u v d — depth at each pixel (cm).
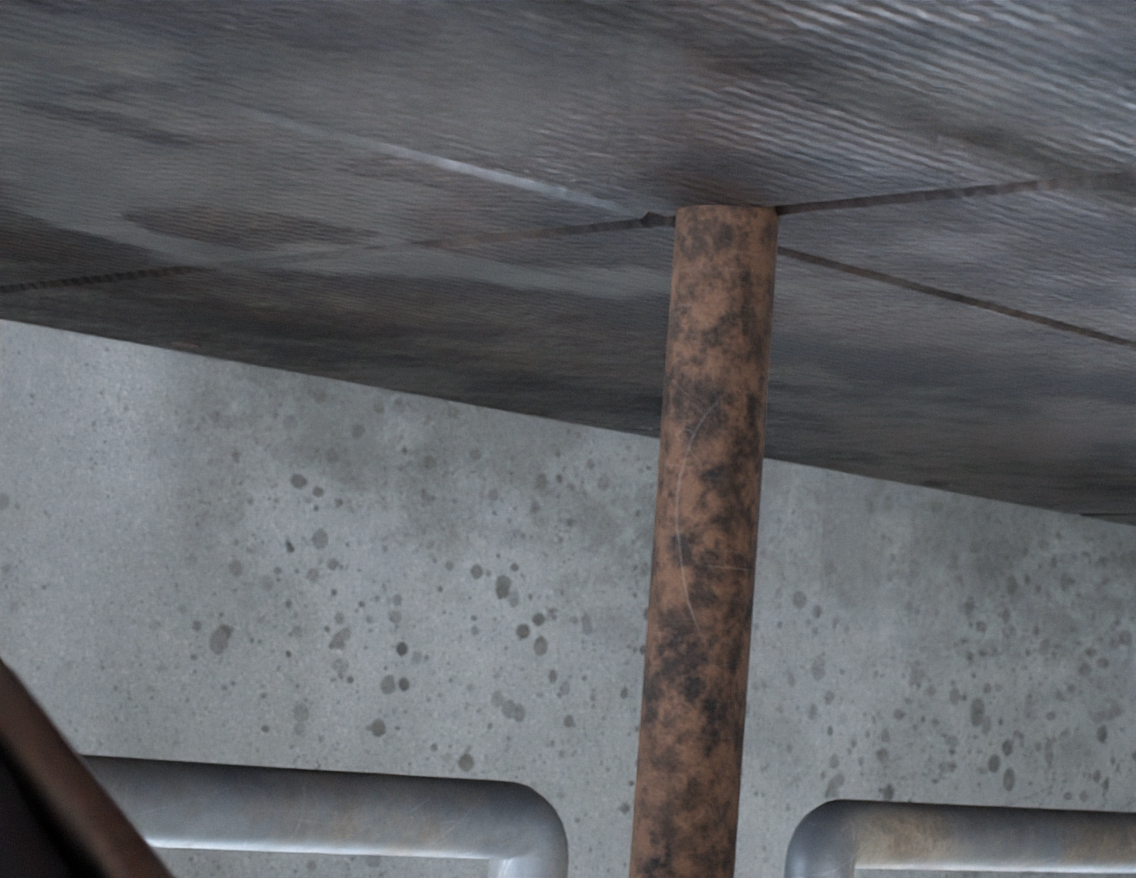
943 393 190.9
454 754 219.1
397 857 214.7
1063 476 238.9
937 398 193.7
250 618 205.3
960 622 264.4
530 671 225.0
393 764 214.6
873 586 255.4
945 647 262.7
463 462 220.4
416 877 216.0
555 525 227.3
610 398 207.5
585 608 229.5
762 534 244.9
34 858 7.2
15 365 191.4
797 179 123.1
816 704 249.5
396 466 215.6
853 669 253.2
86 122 121.6
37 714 7.4
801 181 123.5
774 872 245.1
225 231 147.2
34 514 192.3
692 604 128.4
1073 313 153.4
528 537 225.2
